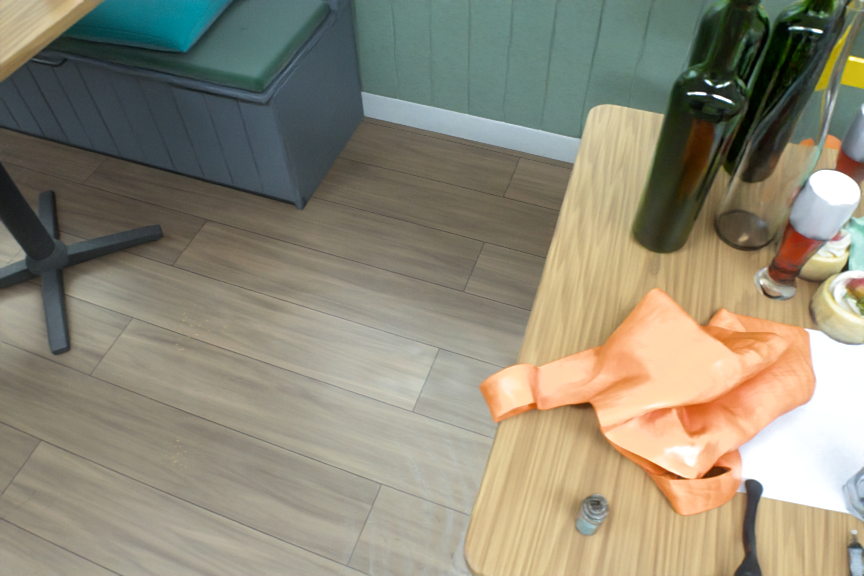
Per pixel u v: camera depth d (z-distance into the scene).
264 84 1.544
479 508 0.625
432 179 1.970
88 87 1.786
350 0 1.839
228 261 1.794
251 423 1.502
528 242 1.813
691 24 1.551
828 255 0.750
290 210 1.905
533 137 1.979
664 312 0.665
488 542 0.606
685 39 1.584
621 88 1.750
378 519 1.364
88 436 1.488
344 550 1.327
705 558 0.592
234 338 1.643
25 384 1.573
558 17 1.661
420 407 1.518
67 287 1.752
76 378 1.581
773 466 0.642
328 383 1.561
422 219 1.873
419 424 1.493
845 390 0.690
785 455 0.649
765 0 1.448
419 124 2.101
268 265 1.783
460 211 1.888
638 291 0.775
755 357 0.641
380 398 1.534
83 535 1.351
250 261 1.793
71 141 2.022
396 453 1.452
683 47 1.602
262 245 1.827
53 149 2.097
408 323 1.660
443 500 1.386
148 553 1.328
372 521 1.362
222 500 1.394
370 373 1.575
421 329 1.648
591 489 0.634
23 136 2.142
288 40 1.622
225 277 1.761
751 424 0.638
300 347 1.623
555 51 1.737
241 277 1.760
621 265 0.800
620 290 0.777
